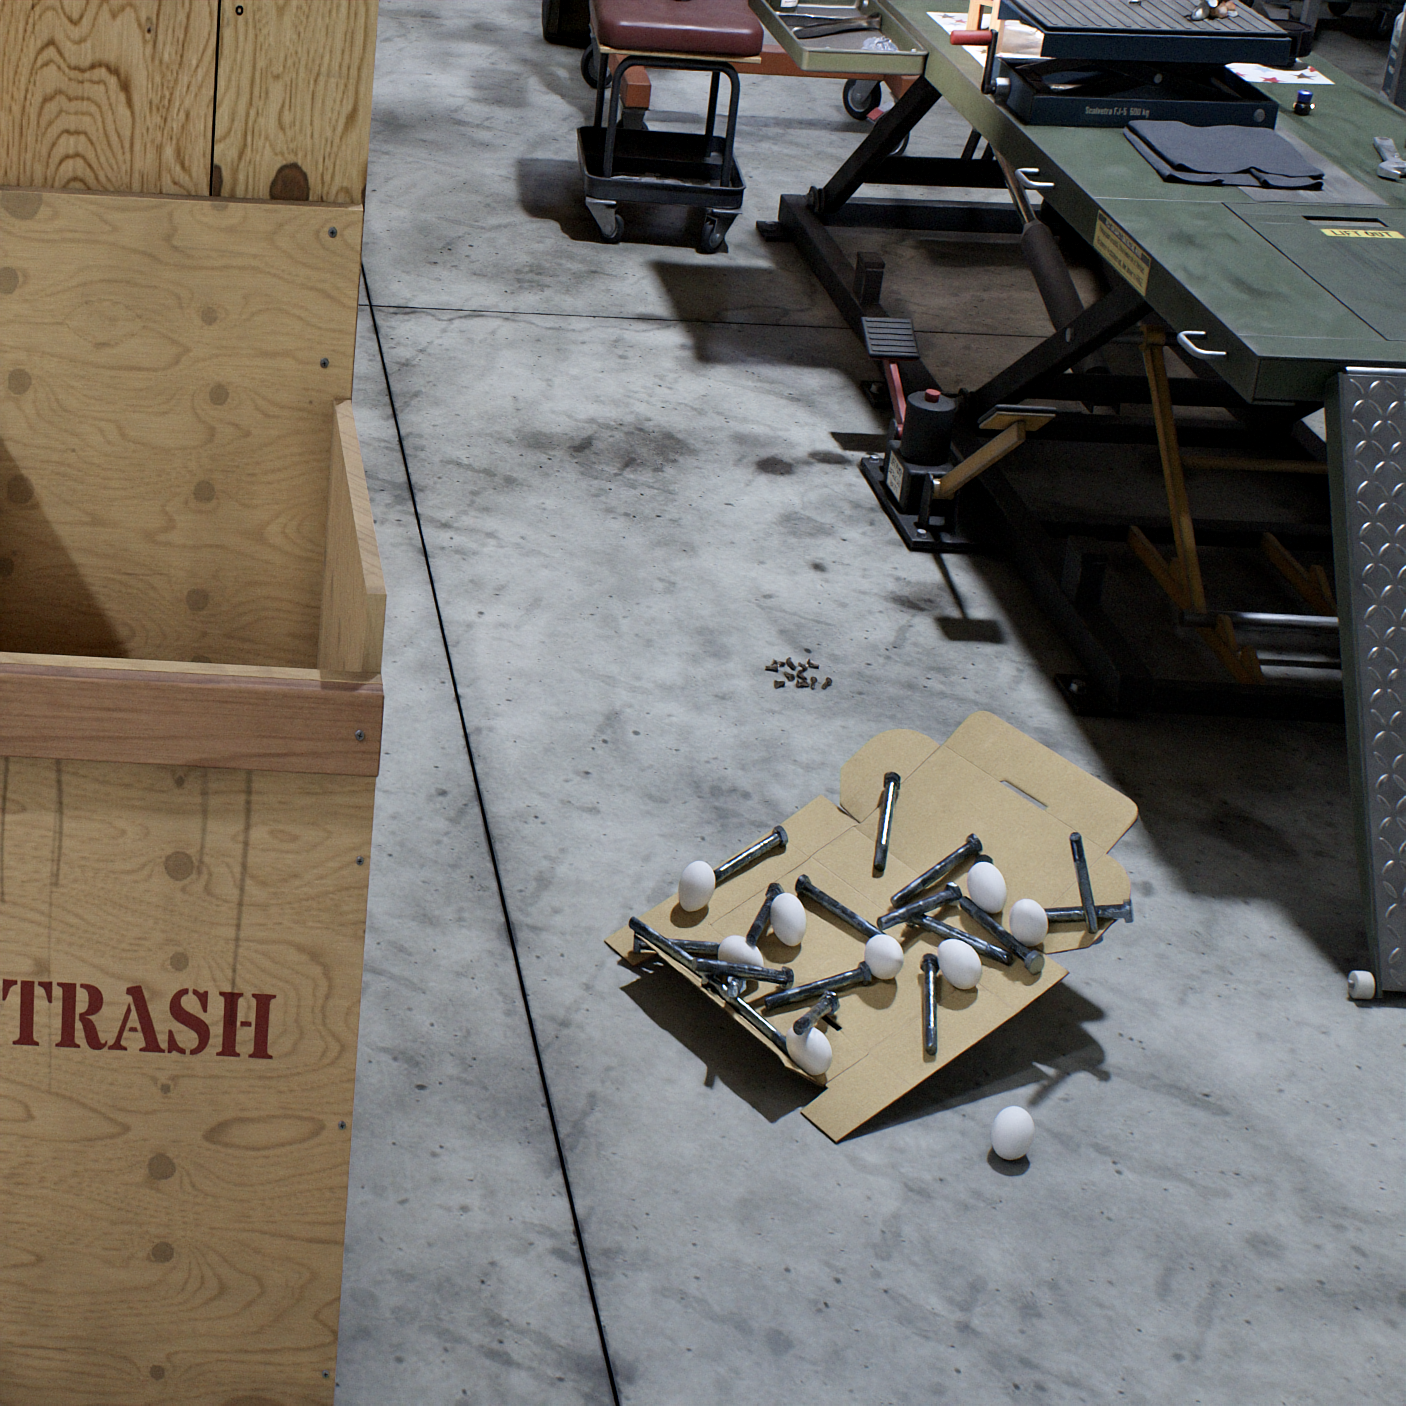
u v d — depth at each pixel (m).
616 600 4.071
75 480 2.563
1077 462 4.637
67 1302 2.362
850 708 3.793
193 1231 2.335
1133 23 4.228
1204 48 4.204
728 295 5.339
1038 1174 2.872
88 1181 2.321
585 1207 2.779
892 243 5.671
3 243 2.489
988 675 3.904
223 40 2.442
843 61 4.711
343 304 2.500
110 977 2.256
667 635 3.972
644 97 5.995
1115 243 3.821
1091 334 4.103
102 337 2.516
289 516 2.570
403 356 4.961
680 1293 2.669
